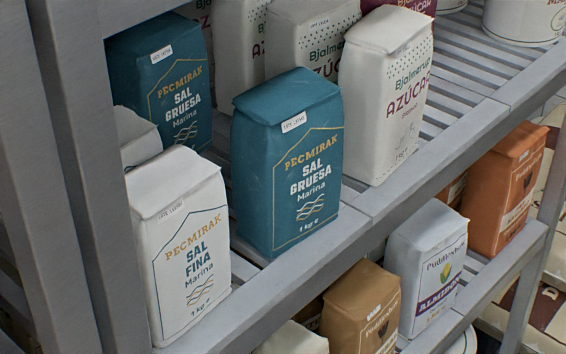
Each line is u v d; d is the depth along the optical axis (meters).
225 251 0.637
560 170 1.250
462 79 0.972
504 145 1.143
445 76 0.979
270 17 0.777
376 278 0.979
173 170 0.581
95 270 0.491
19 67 0.375
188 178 0.577
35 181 0.413
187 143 0.813
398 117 0.760
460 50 1.033
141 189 0.562
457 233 1.057
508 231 1.237
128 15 0.418
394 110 0.747
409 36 0.720
